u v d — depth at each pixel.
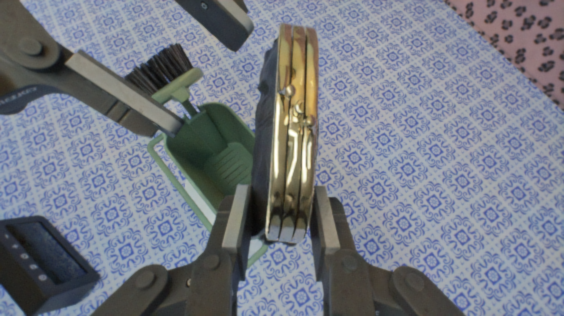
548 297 0.391
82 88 0.077
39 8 0.580
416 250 0.413
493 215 0.431
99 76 0.076
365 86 0.514
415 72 0.525
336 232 0.088
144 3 0.585
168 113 0.086
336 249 0.083
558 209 0.435
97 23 0.565
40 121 0.486
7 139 0.474
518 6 0.473
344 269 0.074
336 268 0.075
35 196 0.439
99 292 0.391
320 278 0.093
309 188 0.077
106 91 0.079
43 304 0.316
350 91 0.510
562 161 0.463
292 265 0.405
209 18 0.103
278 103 0.077
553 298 0.390
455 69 0.528
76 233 0.420
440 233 0.422
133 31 0.558
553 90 0.493
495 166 0.460
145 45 0.546
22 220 0.389
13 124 0.484
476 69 0.528
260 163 0.100
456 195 0.442
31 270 0.331
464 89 0.512
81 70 0.073
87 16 0.572
